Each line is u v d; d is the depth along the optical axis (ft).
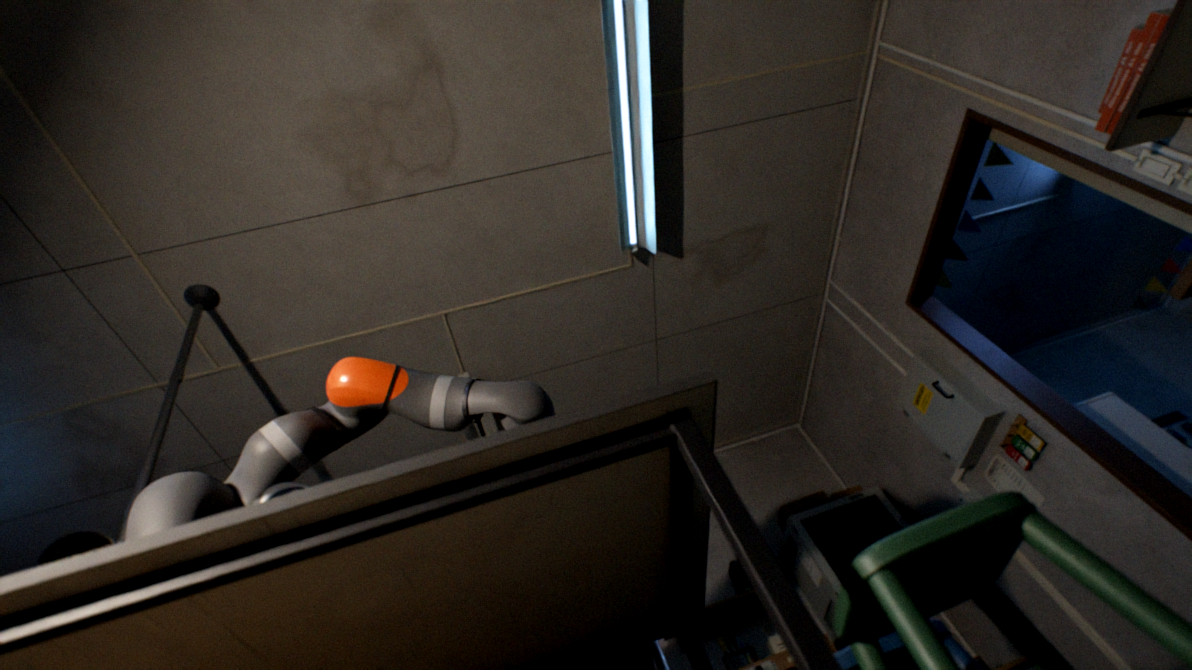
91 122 6.820
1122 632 7.843
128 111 6.863
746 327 12.404
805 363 13.795
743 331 12.453
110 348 8.525
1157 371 15.359
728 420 14.257
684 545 3.663
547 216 9.369
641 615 4.403
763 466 14.175
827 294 12.200
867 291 10.996
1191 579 6.799
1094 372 15.508
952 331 9.354
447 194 8.646
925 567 2.571
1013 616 2.901
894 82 8.997
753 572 2.361
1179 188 5.848
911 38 8.473
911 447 11.017
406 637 3.580
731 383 13.411
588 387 12.062
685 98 8.857
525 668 4.306
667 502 3.540
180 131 7.143
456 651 3.878
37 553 10.389
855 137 10.151
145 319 8.421
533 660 4.314
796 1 8.466
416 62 7.462
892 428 11.413
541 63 7.927
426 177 8.398
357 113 7.616
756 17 8.432
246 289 8.603
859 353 11.773
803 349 13.449
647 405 2.928
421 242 8.986
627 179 9.093
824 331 12.777
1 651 2.432
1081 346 16.235
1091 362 15.774
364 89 7.471
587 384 11.999
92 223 7.464
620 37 7.755
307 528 2.693
